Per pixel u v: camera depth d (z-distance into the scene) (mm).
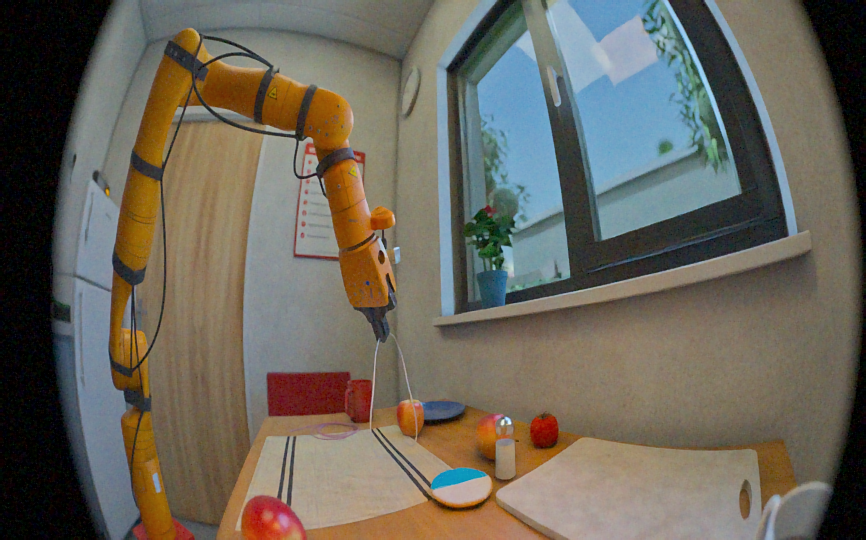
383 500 338
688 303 347
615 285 457
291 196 1301
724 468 177
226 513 197
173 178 835
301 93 311
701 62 302
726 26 185
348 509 303
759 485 99
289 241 1279
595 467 344
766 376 184
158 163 169
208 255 1007
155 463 173
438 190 1179
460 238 1199
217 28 910
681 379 348
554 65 699
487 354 853
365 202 438
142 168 139
